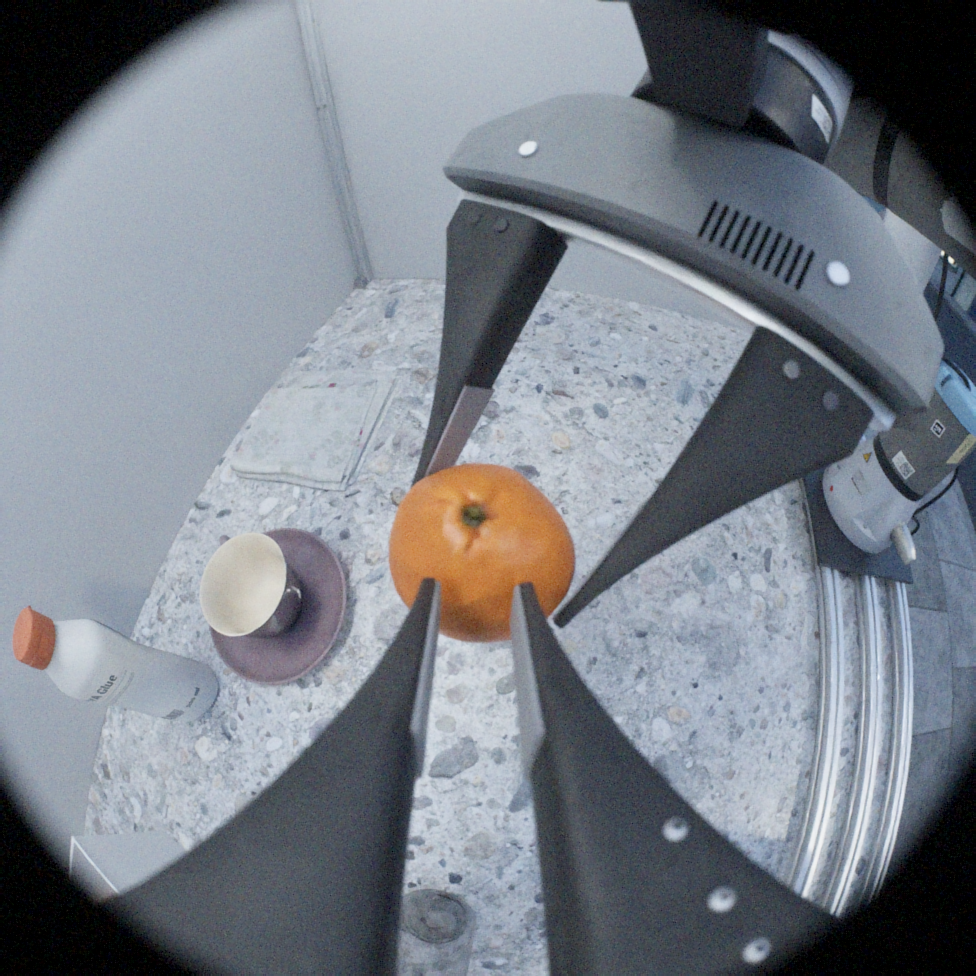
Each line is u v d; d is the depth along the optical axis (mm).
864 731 203
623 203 72
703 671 277
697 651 287
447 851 216
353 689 290
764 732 238
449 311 114
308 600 328
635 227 76
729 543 337
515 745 262
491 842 219
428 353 508
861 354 51
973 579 915
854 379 61
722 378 462
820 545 297
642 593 320
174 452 358
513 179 86
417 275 631
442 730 271
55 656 130
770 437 71
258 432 439
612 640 301
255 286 411
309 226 463
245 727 268
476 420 134
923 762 584
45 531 201
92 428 243
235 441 450
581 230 92
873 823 148
